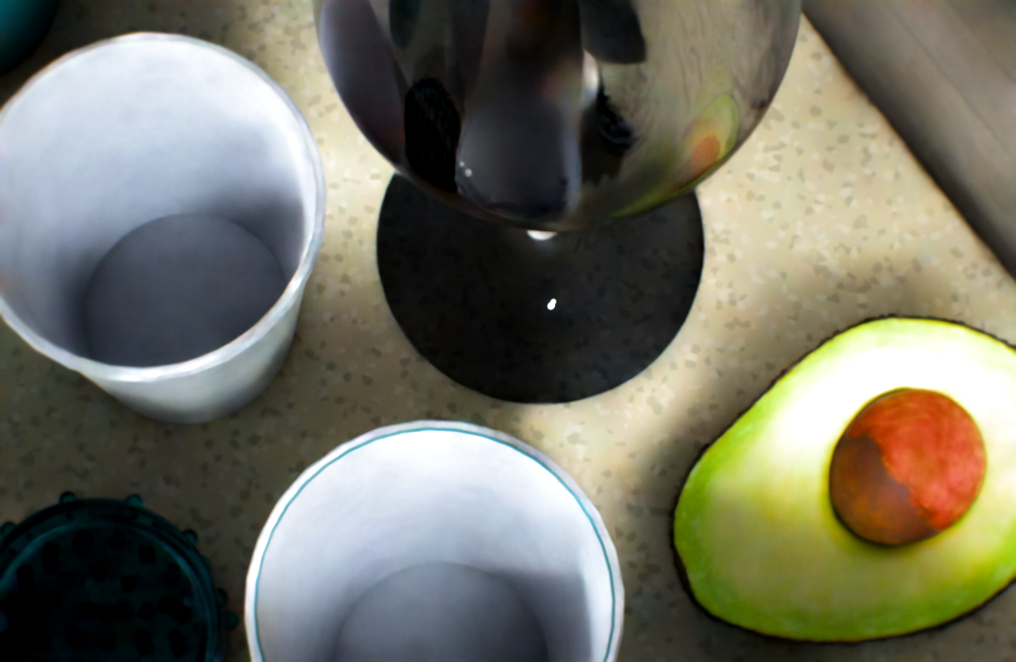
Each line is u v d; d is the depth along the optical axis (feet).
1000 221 2.178
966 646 2.100
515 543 2.005
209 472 2.131
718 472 2.037
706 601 2.036
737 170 2.202
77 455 2.133
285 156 1.974
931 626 2.014
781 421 2.032
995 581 2.008
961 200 2.228
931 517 1.983
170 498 2.125
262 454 2.135
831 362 2.028
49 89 1.924
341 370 2.154
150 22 2.231
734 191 2.197
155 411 2.073
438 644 2.084
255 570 1.817
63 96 1.945
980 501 2.011
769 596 2.030
